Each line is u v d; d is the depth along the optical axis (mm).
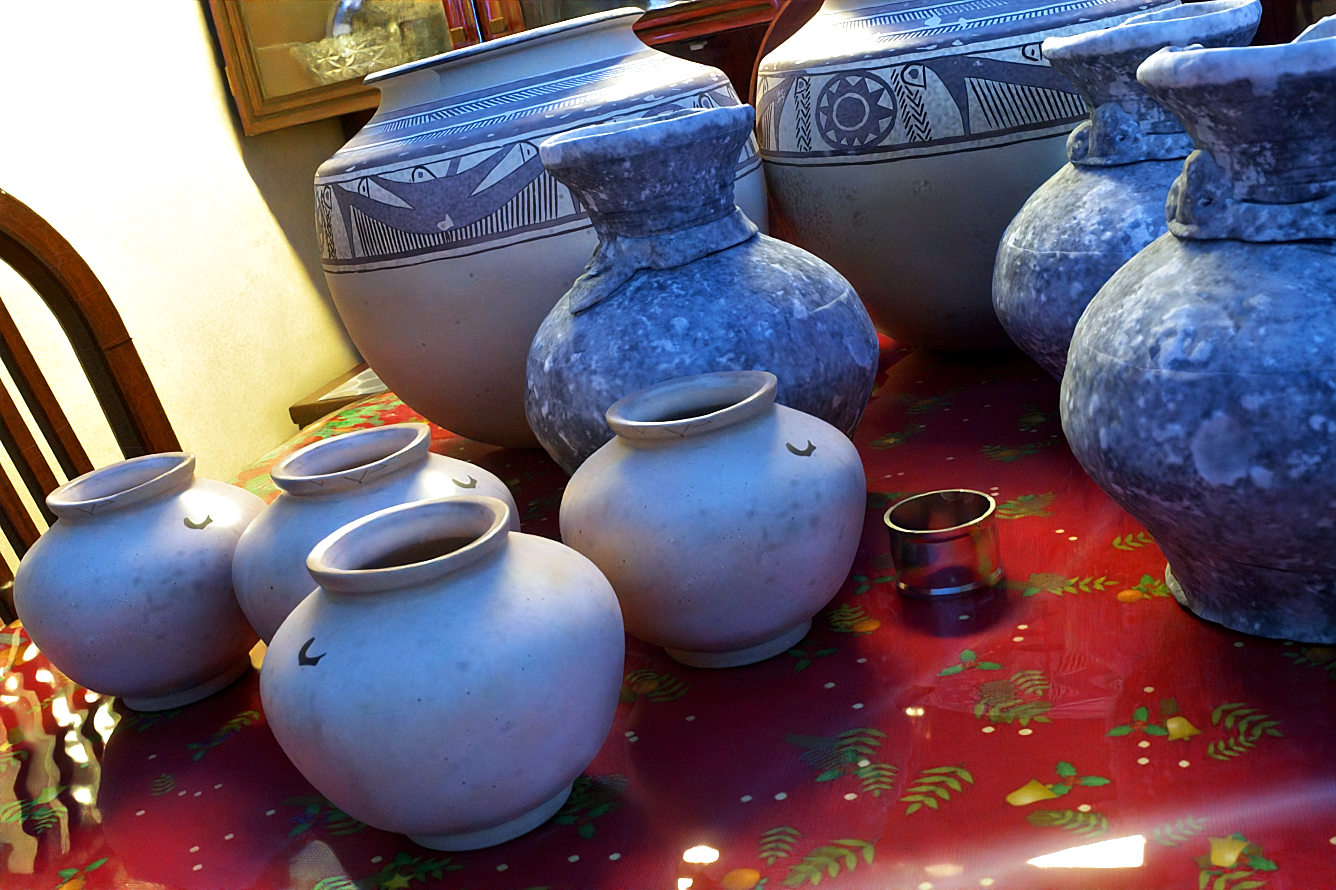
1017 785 411
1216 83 412
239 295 2184
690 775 457
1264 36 2030
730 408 495
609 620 431
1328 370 397
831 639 532
